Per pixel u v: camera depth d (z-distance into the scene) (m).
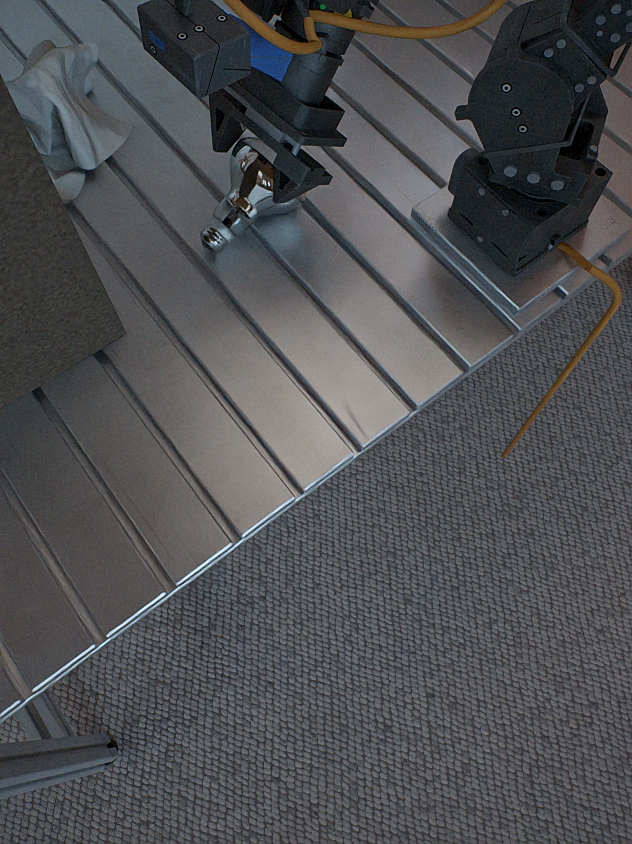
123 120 0.701
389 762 1.112
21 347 0.525
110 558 0.518
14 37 0.751
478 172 0.572
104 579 0.511
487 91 0.485
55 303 0.512
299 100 0.539
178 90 0.719
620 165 0.680
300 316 0.606
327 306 0.611
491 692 1.156
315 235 0.643
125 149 0.685
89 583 0.510
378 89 0.721
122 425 0.562
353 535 1.265
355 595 1.221
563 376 0.736
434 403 1.376
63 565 0.515
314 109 0.529
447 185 0.652
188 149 0.686
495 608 1.213
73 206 0.668
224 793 1.093
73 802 1.087
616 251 0.637
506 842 1.067
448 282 0.622
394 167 0.677
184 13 0.446
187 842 1.065
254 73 0.536
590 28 0.446
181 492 0.539
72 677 1.162
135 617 0.504
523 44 0.462
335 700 1.150
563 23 0.434
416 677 1.165
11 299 0.480
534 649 1.185
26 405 0.569
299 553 1.251
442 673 1.168
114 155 0.682
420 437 1.346
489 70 0.470
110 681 1.160
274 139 0.542
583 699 1.152
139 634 1.192
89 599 0.505
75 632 0.496
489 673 1.168
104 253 0.648
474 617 1.206
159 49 0.459
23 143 0.394
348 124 0.701
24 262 0.462
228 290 0.618
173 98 0.714
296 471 0.547
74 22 0.761
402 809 1.085
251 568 1.239
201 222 0.648
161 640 1.188
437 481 1.309
